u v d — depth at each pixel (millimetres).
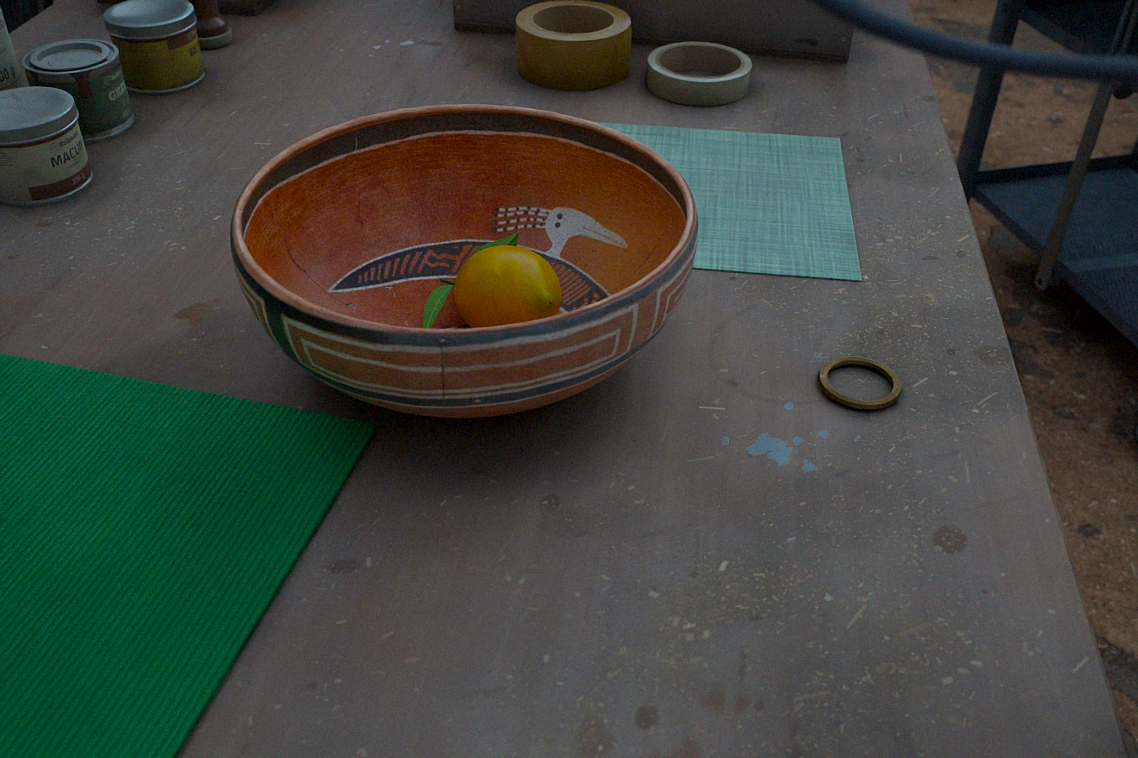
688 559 554
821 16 1048
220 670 494
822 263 776
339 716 479
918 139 937
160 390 652
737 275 764
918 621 524
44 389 652
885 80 1037
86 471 596
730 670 501
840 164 896
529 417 641
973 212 2380
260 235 655
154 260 773
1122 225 2066
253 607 523
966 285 757
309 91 1004
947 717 482
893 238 806
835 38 1058
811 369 680
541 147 734
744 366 682
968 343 703
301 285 675
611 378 671
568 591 537
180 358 683
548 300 641
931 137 941
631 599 533
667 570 548
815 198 851
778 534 568
